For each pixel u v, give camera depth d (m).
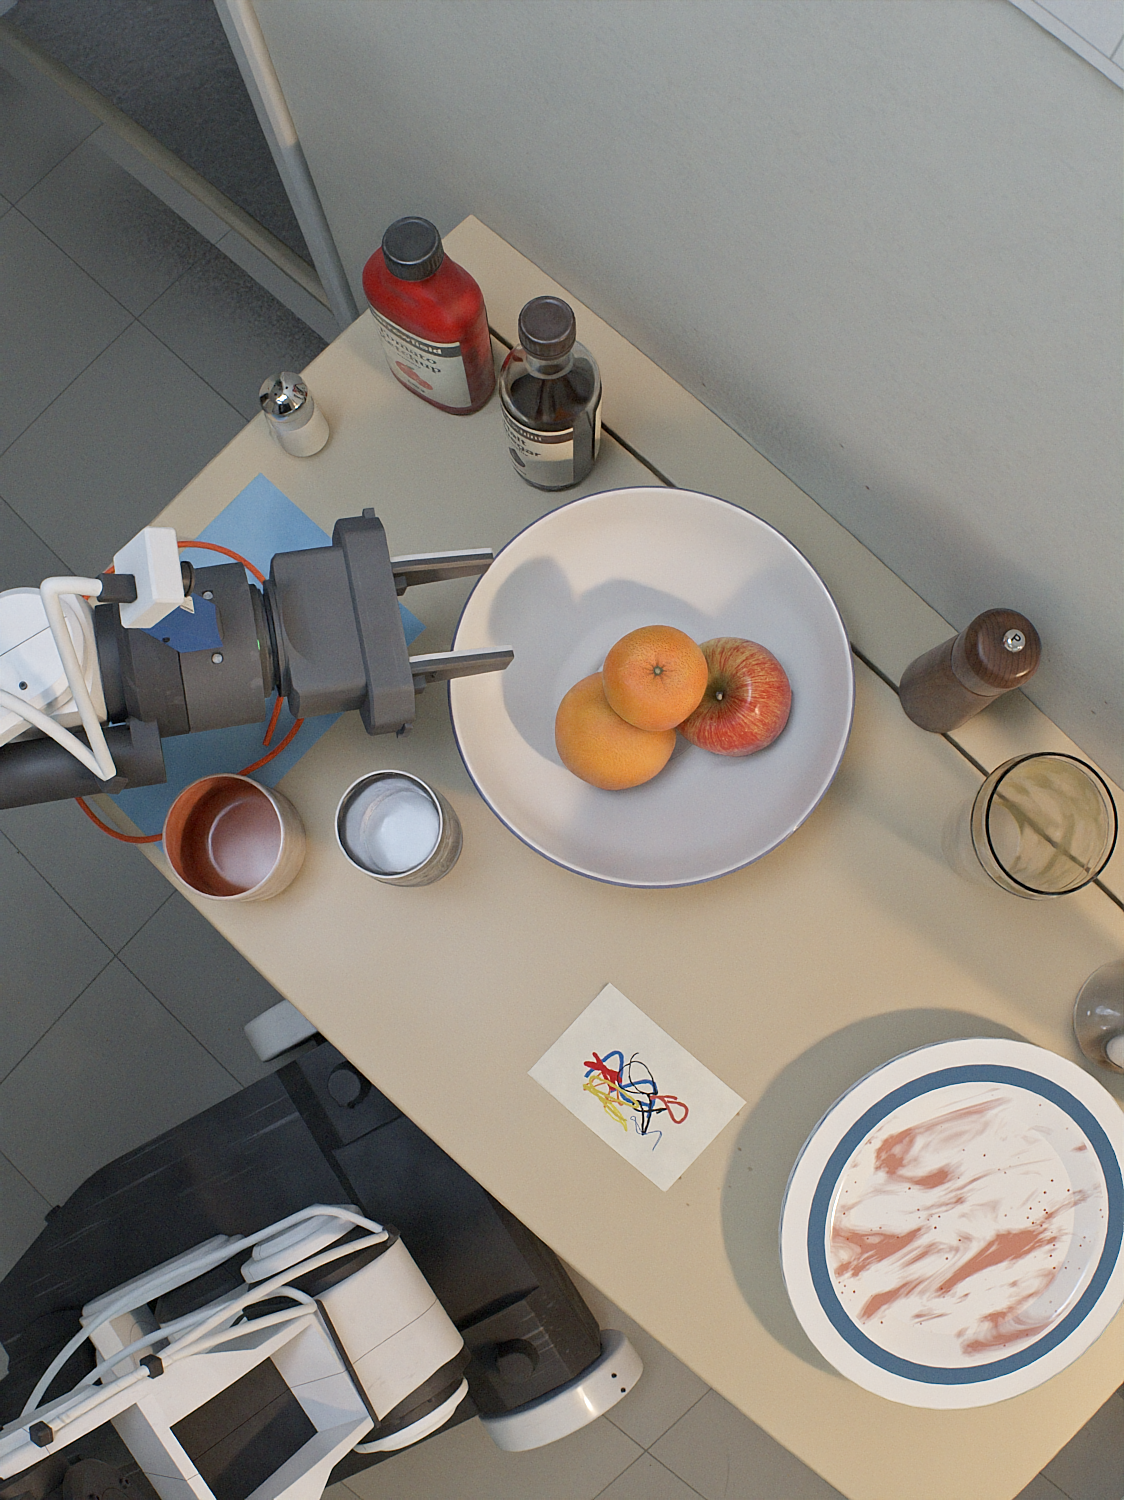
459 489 0.939
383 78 0.870
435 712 0.919
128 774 0.685
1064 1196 0.854
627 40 0.613
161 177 1.787
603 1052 0.886
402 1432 0.968
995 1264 0.848
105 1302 1.274
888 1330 0.837
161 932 1.645
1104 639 0.755
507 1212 1.419
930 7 0.439
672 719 0.794
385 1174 1.417
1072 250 0.498
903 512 0.838
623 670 0.788
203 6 1.830
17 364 1.751
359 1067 0.888
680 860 0.843
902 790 0.908
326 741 0.917
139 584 0.579
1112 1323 0.855
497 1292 1.398
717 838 0.853
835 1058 0.885
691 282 0.798
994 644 0.752
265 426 0.948
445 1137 0.880
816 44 0.510
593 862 0.830
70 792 0.680
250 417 1.733
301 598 0.714
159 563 0.575
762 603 0.878
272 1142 1.444
